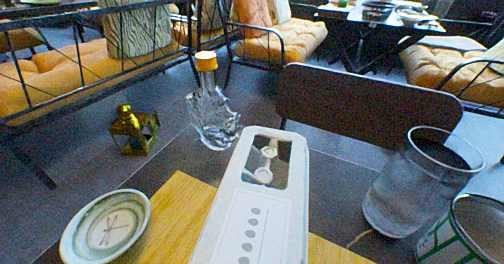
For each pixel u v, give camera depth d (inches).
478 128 65.79
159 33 57.66
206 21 71.91
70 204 41.94
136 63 56.77
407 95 17.11
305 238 8.78
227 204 8.72
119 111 46.21
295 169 10.30
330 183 12.90
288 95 21.78
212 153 14.61
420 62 58.97
